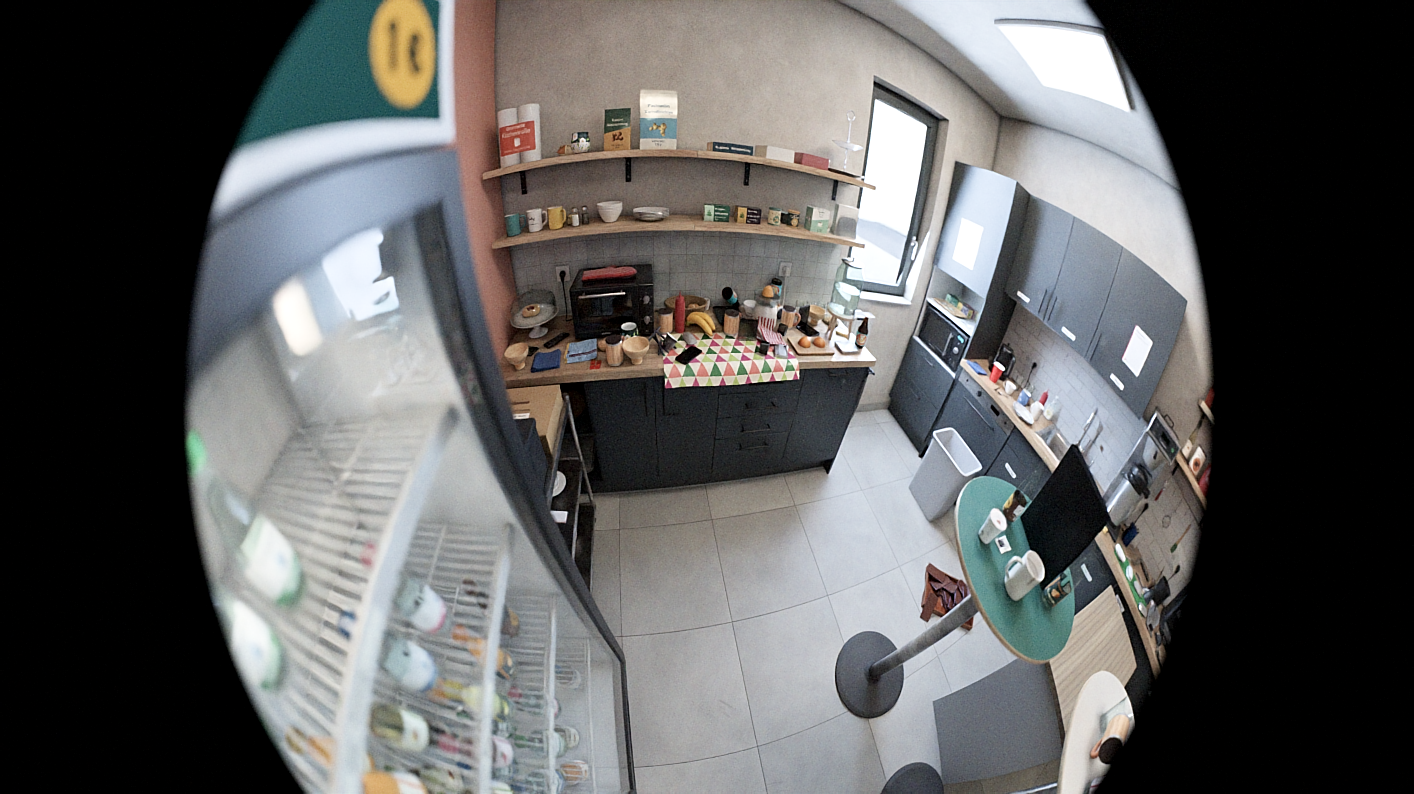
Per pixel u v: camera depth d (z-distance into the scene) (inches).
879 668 44.12
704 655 52.99
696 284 74.06
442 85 6.48
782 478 86.74
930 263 79.41
